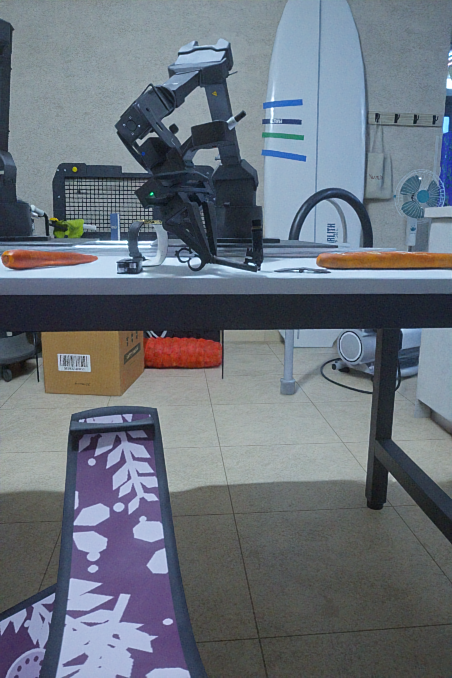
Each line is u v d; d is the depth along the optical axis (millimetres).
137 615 401
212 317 687
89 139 3441
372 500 1556
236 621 1116
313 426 2216
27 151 3418
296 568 1293
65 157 3449
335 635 1079
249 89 3477
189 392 2648
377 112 3574
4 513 1521
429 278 696
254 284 674
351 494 1655
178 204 697
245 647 1046
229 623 1110
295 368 3117
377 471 1537
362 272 759
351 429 2187
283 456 1924
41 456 1899
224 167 1167
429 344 2182
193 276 670
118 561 460
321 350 3576
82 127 3422
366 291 691
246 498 1624
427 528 1470
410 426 2227
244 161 1168
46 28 3279
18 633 592
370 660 1017
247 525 1477
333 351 3552
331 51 3367
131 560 462
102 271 727
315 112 3403
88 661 345
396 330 1452
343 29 3363
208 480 1736
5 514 1516
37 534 1420
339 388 2741
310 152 3436
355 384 2813
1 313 659
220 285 669
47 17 3267
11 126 3377
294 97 3378
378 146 3640
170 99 793
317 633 1084
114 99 3406
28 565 1290
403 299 709
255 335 3827
